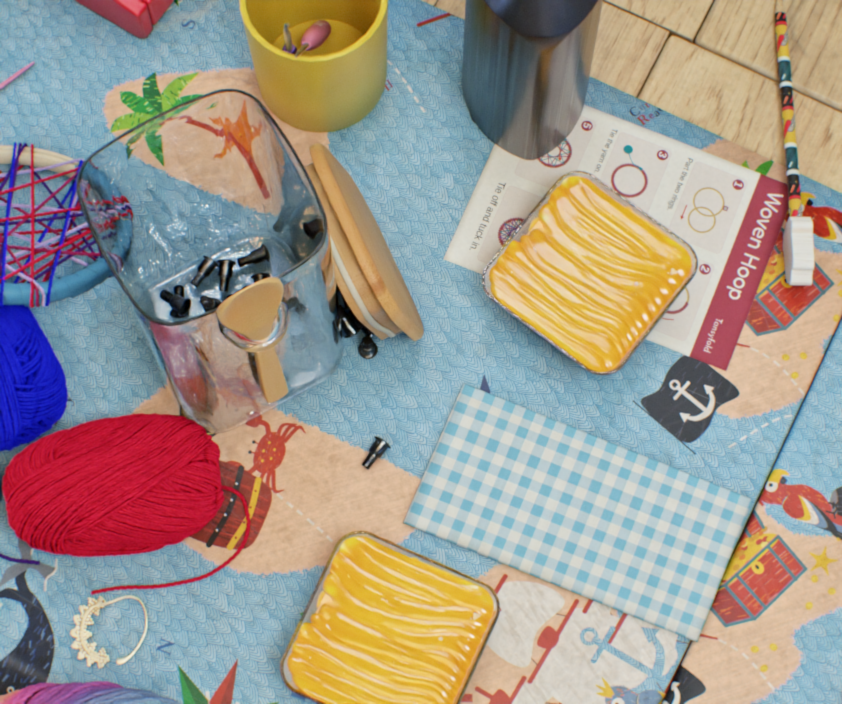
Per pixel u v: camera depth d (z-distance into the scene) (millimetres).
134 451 1009
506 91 1051
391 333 1057
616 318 1050
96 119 1128
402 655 995
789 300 1098
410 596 1005
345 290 1002
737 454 1071
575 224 1066
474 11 1012
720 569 1049
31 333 1040
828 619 1043
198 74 1137
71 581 1047
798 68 1143
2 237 1047
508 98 1057
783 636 1041
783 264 1104
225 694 1030
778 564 1052
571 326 1049
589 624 1042
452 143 1125
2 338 1019
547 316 1050
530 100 1046
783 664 1036
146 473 1005
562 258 1060
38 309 1093
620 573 1048
